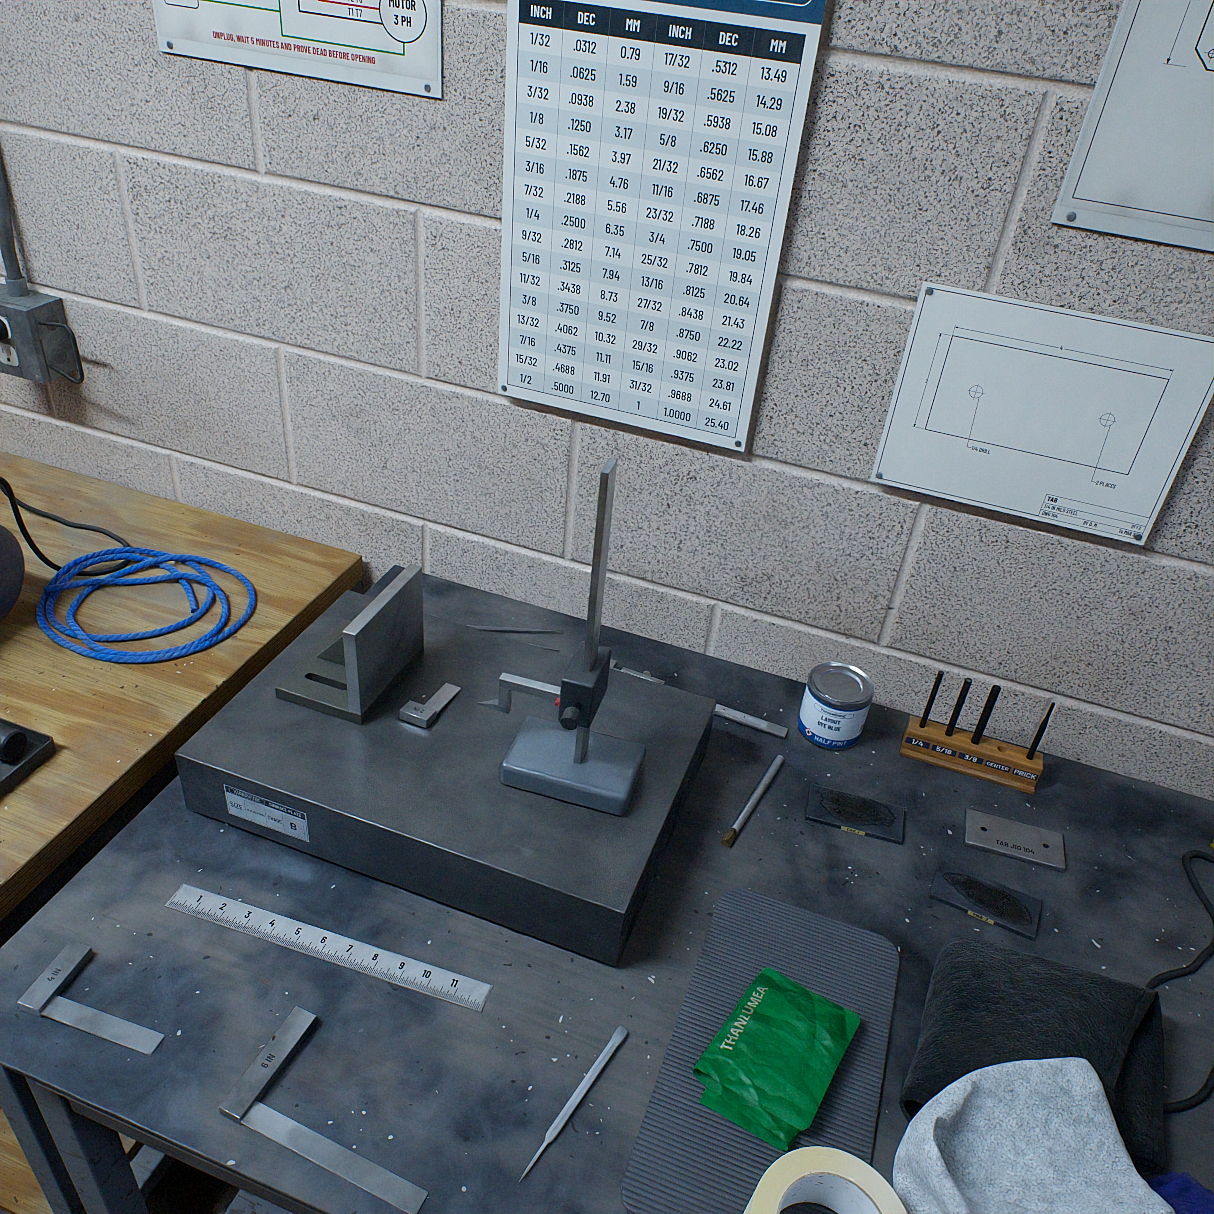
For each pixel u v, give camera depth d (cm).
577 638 130.1
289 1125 77.0
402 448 130.4
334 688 103.9
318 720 101.9
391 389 126.2
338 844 95.2
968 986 87.3
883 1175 78.4
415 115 106.8
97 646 119.0
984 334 97.7
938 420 103.6
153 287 130.5
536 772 94.9
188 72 113.0
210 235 123.4
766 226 99.3
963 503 108.8
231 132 115.1
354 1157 75.7
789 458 112.9
